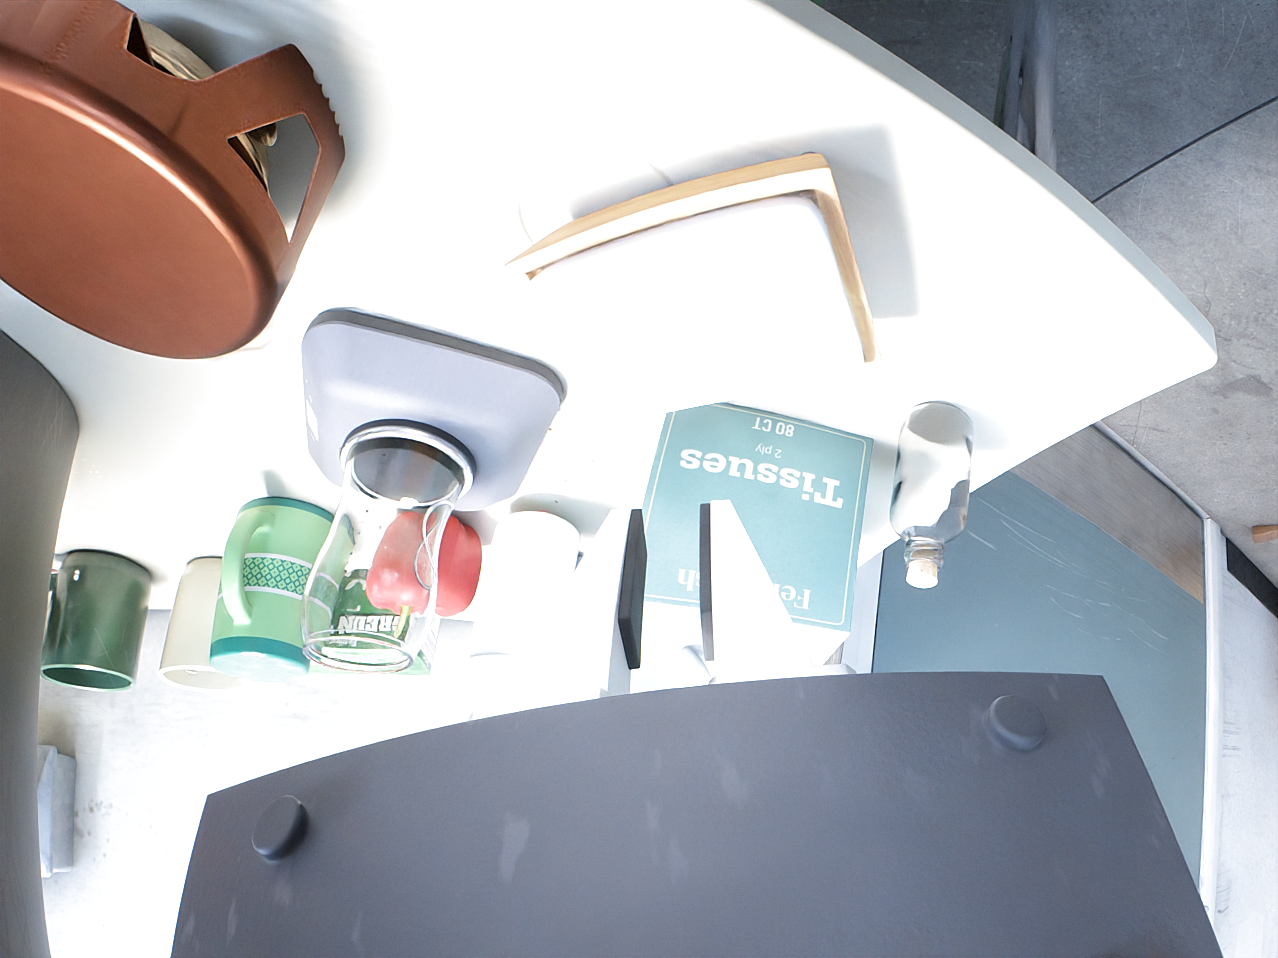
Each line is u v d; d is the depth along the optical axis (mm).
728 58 59
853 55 65
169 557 171
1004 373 223
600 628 71
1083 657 1049
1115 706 65
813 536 270
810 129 90
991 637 903
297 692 345
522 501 284
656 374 175
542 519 285
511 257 110
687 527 239
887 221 134
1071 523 991
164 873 272
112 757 214
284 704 338
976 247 148
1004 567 902
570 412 216
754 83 69
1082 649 1045
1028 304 178
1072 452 970
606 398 171
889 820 52
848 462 271
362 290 92
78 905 205
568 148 74
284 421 133
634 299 140
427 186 66
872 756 53
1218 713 1362
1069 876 55
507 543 278
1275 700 1616
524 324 148
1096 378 221
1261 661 1539
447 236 88
